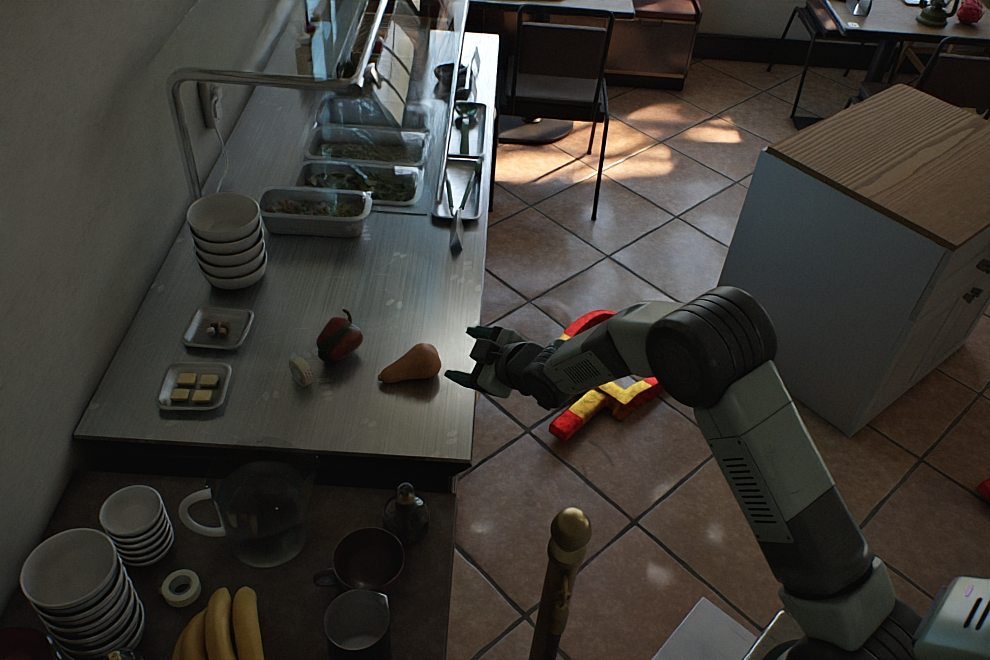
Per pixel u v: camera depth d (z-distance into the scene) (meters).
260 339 1.626
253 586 1.306
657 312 0.871
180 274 1.754
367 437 1.463
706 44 4.679
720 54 4.717
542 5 2.904
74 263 1.400
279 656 1.226
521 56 3.085
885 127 2.598
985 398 2.858
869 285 2.394
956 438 2.711
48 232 1.310
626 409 2.701
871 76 3.821
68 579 1.113
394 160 2.163
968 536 2.430
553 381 1.074
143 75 1.624
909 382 2.800
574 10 2.906
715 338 0.772
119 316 1.588
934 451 2.664
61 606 1.037
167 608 1.270
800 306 2.619
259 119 2.244
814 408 2.747
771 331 0.798
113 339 1.568
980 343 3.066
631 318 0.882
